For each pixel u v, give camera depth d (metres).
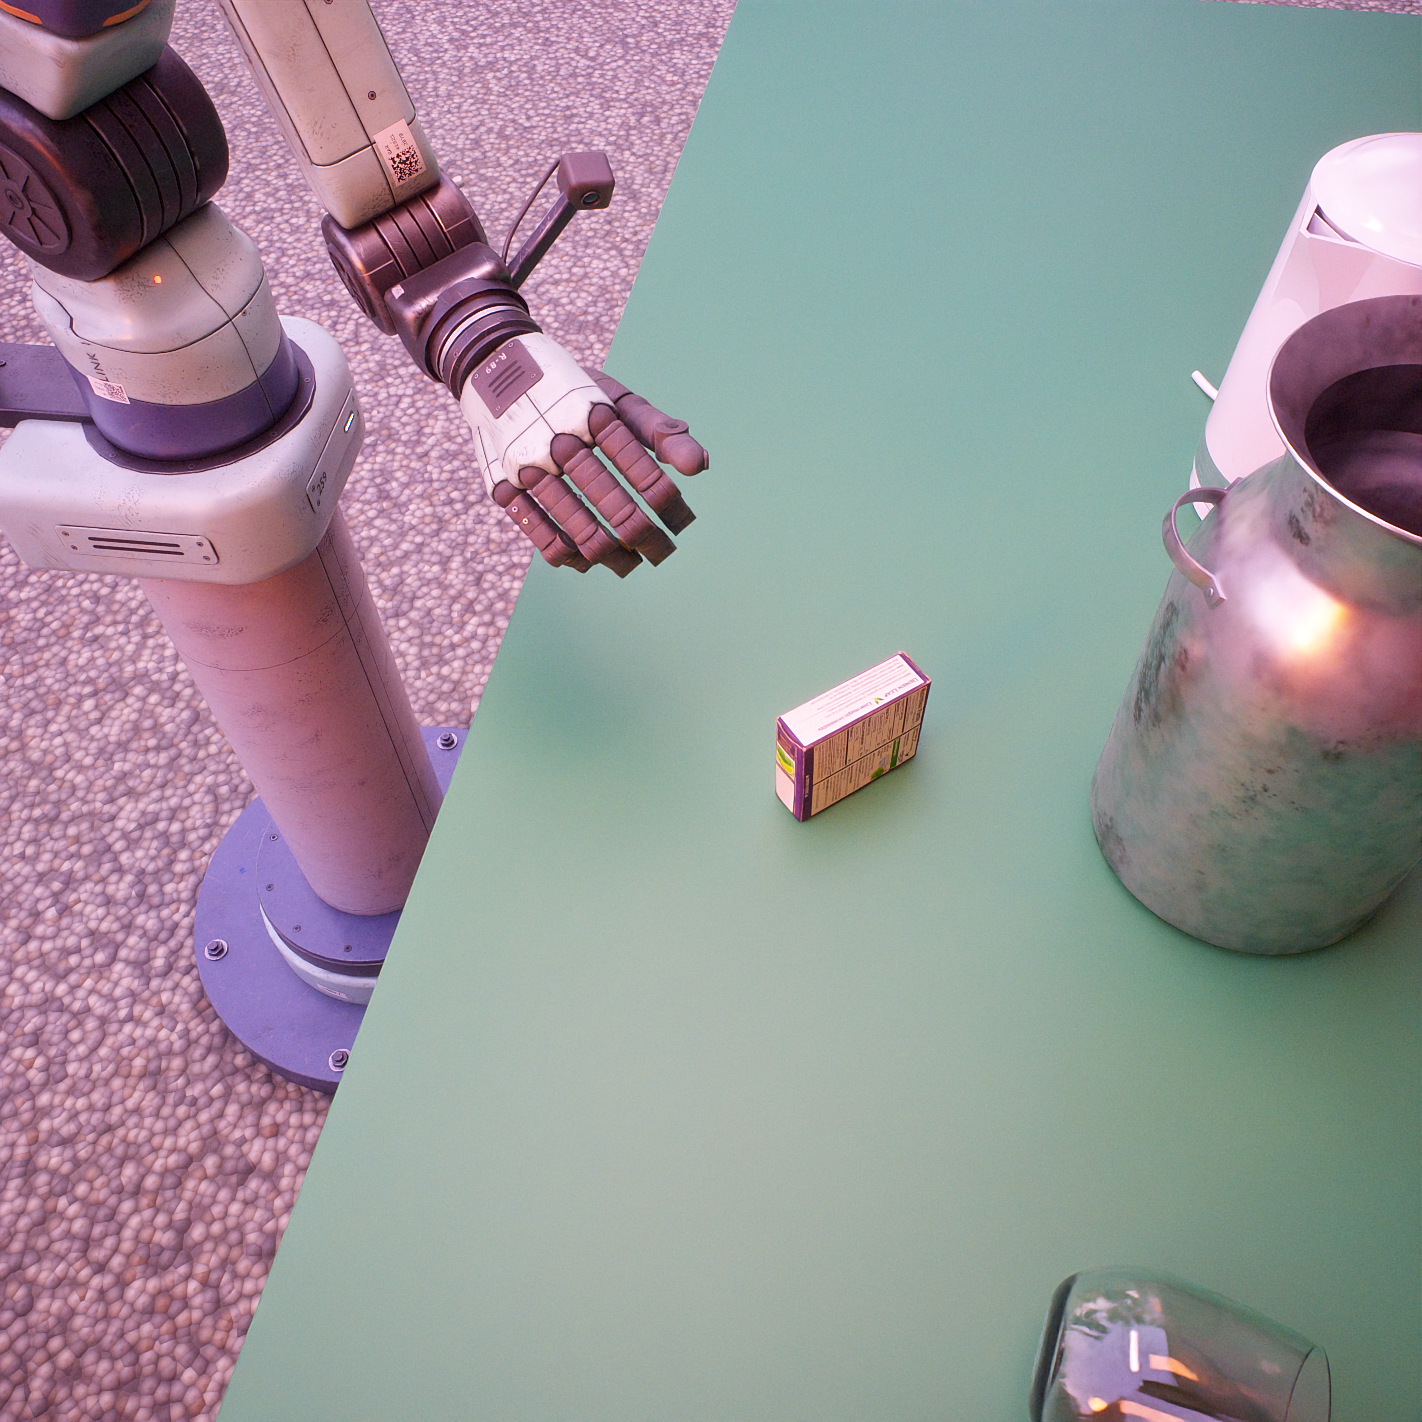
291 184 2.521
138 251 0.804
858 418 0.938
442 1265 0.594
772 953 0.685
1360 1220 0.599
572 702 0.788
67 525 0.893
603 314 2.258
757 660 0.805
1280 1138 0.622
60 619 1.853
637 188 2.492
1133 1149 0.620
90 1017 1.487
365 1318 0.581
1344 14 1.288
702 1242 0.598
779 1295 0.584
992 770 0.753
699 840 0.728
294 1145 1.395
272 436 0.900
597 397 0.628
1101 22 1.286
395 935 0.695
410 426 2.090
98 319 0.808
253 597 0.993
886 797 0.743
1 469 0.886
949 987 0.672
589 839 0.729
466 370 0.677
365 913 1.400
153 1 0.691
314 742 1.147
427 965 0.684
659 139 2.596
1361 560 0.491
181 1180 1.374
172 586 0.977
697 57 2.792
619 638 0.817
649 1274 0.590
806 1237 0.599
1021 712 0.777
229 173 2.548
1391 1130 0.624
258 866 1.442
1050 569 0.847
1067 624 0.818
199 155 0.778
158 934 1.549
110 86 0.717
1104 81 1.218
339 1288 0.589
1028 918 0.695
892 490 0.893
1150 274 1.036
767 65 1.246
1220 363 0.969
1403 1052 0.647
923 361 0.976
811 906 0.701
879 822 0.733
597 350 2.198
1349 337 0.528
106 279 0.786
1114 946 0.684
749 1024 0.662
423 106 2.688
